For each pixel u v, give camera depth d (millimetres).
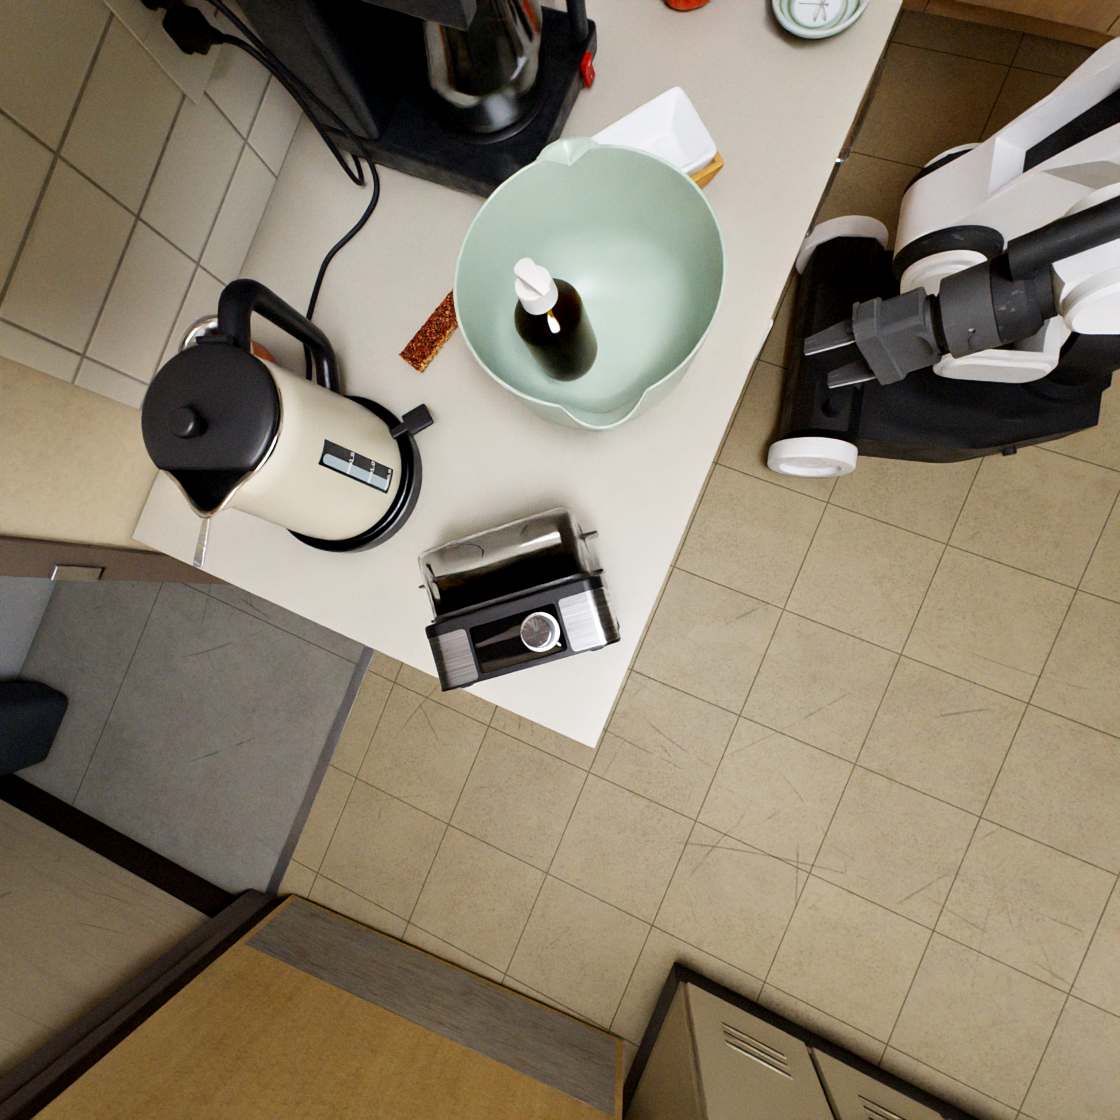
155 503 674
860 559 1406
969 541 1370
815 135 576
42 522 578
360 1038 1210
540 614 469
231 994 1222
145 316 587
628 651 578
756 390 1468
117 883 1514
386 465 562
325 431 469
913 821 1356
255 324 666
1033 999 1300
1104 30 1284
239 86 589
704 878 1424
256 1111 1012
